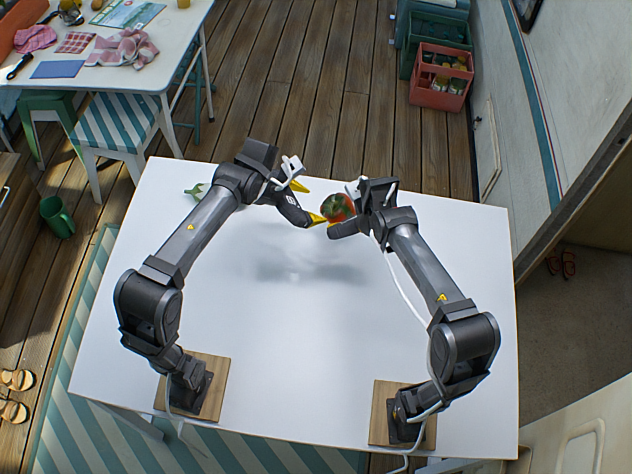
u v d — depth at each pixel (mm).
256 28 2936
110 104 1862
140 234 1187
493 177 2122
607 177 1356
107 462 1563
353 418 996
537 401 1818
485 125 2304
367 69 2787
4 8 1629
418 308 1142
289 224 1237
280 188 887
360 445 966
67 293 1905
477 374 697
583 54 1316
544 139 1604
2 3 1595
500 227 1286
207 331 1072
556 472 969
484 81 2435
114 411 1143
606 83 1172
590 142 1261
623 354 1945
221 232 1209
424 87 2645
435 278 718
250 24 2958
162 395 972
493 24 2328
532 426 1222
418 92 2563
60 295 1896
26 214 1869
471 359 685
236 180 801
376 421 982
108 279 1115
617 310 2065
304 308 1121
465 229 1273
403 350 1085
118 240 1173
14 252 1806
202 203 759
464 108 2682
